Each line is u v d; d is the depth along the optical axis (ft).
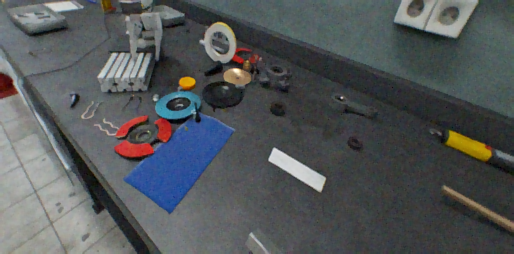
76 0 4.001
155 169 1.412
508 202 1.488
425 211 1.375
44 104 1.902
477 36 1.793
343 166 1.592
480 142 1.939
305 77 2.577
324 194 1.399
